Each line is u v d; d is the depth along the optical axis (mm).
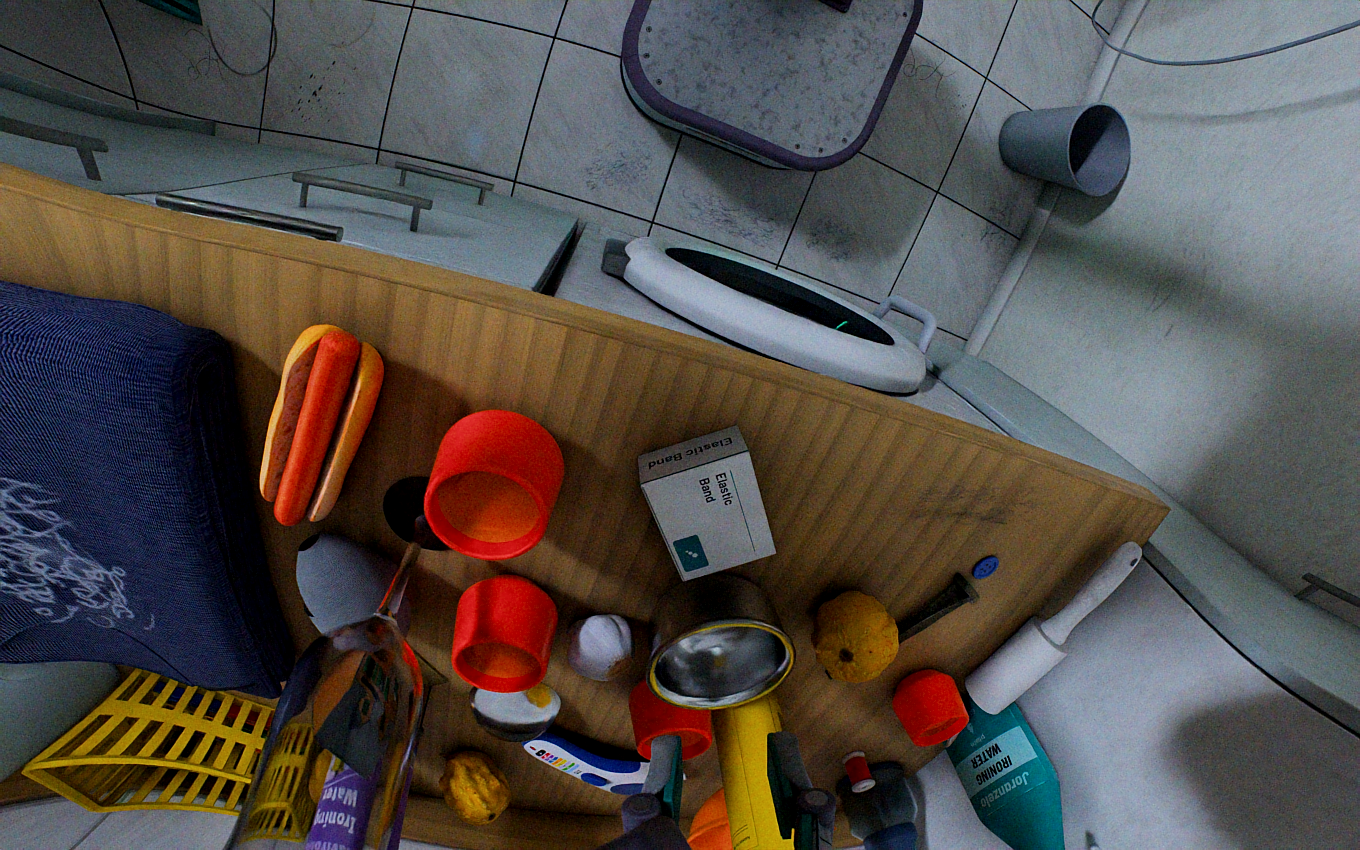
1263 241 595
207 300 212
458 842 470
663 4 642
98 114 577
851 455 313
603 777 433
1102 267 920
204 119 777
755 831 309
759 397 284
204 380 217
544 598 316
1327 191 541
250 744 354
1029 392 1020
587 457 290
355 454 251
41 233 179
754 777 342
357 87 822
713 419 288
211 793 374
